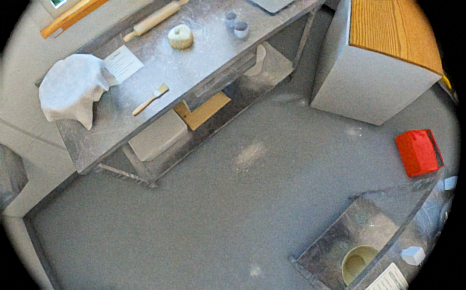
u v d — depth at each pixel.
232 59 0.970
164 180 1.706
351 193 1.537
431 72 1.001
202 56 0.978
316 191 1.569
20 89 0.925
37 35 0.813
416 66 1.022
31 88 0.969
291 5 1.052
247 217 1.552
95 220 1.638
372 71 1.197
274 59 1.781
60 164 1.518
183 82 0.937
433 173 1.507
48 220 1.667
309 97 1.847
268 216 1.541
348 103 1.573
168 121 1.523
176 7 1.069
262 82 1.711
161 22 1.089
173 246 1.525
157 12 1.044
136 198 1.675
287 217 1.526
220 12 1.074
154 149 1.452
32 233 1.586
